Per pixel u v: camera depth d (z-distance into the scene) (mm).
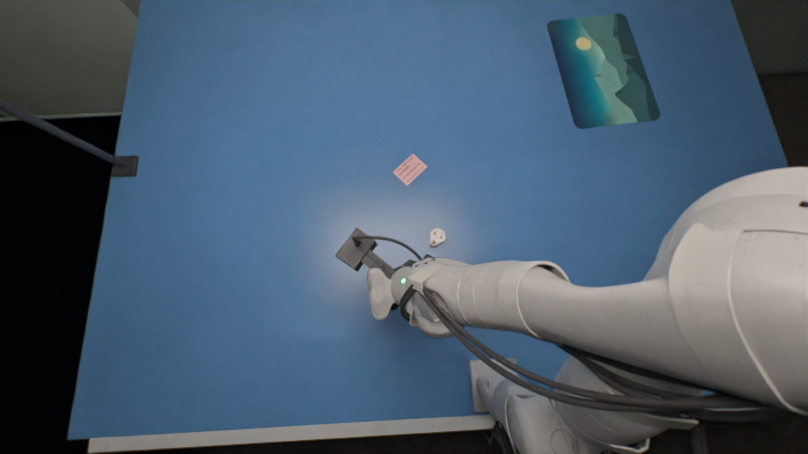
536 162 916
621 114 949
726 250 150
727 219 164
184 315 815
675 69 989
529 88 971
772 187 164
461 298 338
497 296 292
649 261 852
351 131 935
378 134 934
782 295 129
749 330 140
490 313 304
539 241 863
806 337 128
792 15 1433
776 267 134
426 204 886
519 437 472
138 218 873
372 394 775
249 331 807
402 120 944
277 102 956
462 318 347
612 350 210
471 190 895
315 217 876
